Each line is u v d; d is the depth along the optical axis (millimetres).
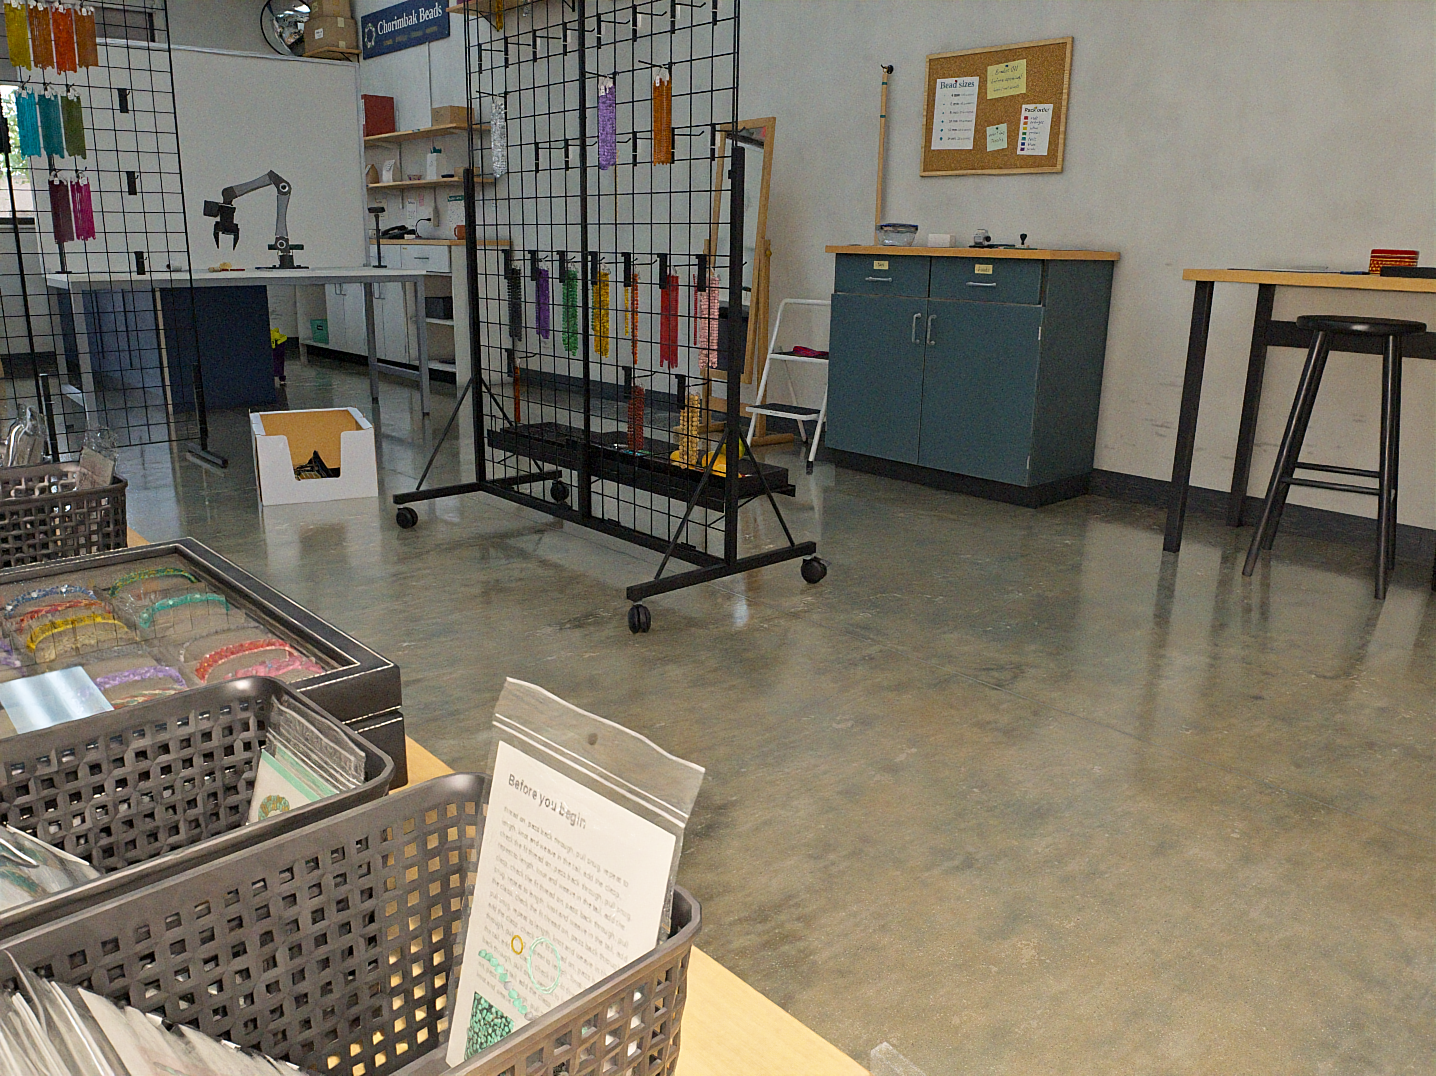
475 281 3434
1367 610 2775
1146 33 3594
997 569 3089
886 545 3318
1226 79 3428
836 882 1562
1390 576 3074
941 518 3656
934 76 4234
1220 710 2159
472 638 2496
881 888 1548
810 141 4783
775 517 3635
